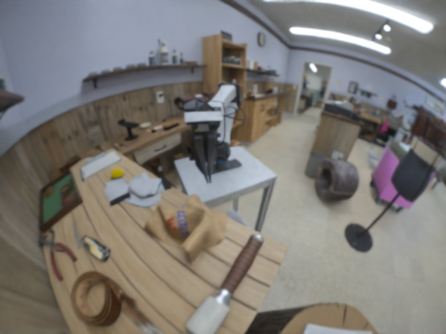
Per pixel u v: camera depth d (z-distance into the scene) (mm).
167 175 1720
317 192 1742
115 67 722
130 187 416
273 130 3573
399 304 541
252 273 267
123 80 898
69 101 583
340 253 1102
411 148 640
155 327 156
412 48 914
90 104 753
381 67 2520
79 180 456
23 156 275
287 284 926
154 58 946
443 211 1283
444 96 1430
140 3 558
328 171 1688
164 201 414
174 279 244
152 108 1270
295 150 2723
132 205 389
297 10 1516
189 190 605
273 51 2916
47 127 501
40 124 434
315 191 1797
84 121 763
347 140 1741
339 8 1030
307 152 2693
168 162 1729
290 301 818
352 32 1666
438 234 957
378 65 2544
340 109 1713
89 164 543
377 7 550
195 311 181
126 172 519
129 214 364
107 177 486
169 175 1722
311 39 2955
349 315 181
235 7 1348
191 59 1365
